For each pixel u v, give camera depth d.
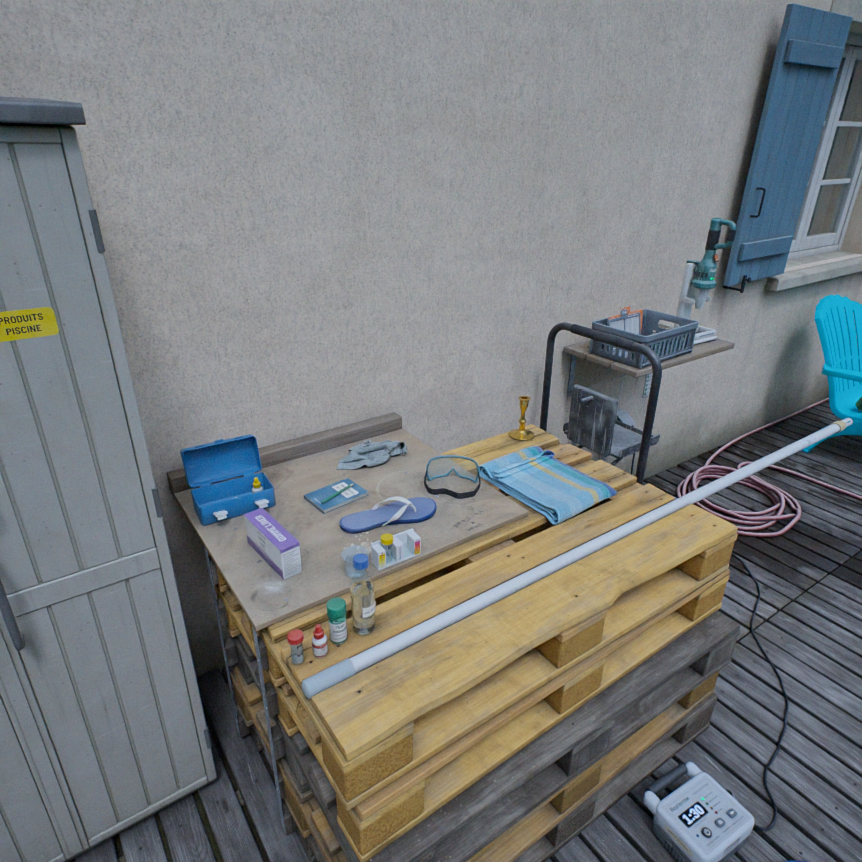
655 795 1.612
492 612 1.339
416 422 2.254
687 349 2.460
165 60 1.417
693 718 1.806
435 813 1.232
